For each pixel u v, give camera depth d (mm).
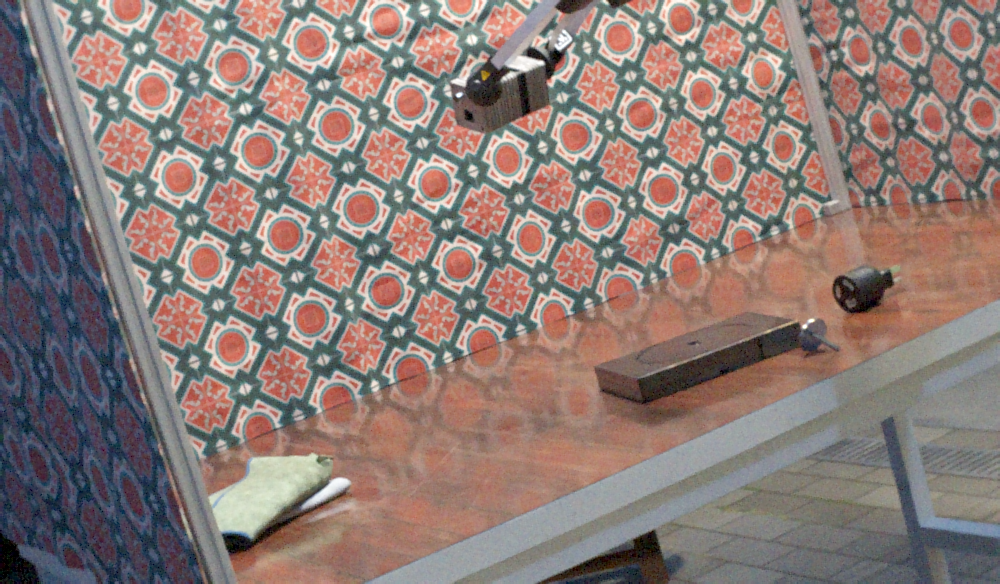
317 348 2401
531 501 1686
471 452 1942
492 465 1861
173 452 1507
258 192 2366
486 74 1892
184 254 2316
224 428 2334
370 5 2440
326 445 2185
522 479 1773
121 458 1604
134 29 2288
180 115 2319
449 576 1621
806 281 2316
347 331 2411
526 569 1667
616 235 2603
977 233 2292
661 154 2636
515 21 2532
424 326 2465
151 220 2292
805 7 2724
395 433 2141
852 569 3334
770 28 2730
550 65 1995
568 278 2569
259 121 2365
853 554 3411
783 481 4000
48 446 1868
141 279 2287
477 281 2508
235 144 2350
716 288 2447
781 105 2742
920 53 2544
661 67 2639
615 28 2606
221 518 1831
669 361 1965
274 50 2373
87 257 1500
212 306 2336
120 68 2277
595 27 2594
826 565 3398
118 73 2275
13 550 2474
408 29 2462
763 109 2721
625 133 2615
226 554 1527
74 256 1526
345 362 2412
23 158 1562
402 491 1861
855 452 4037
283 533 1830
